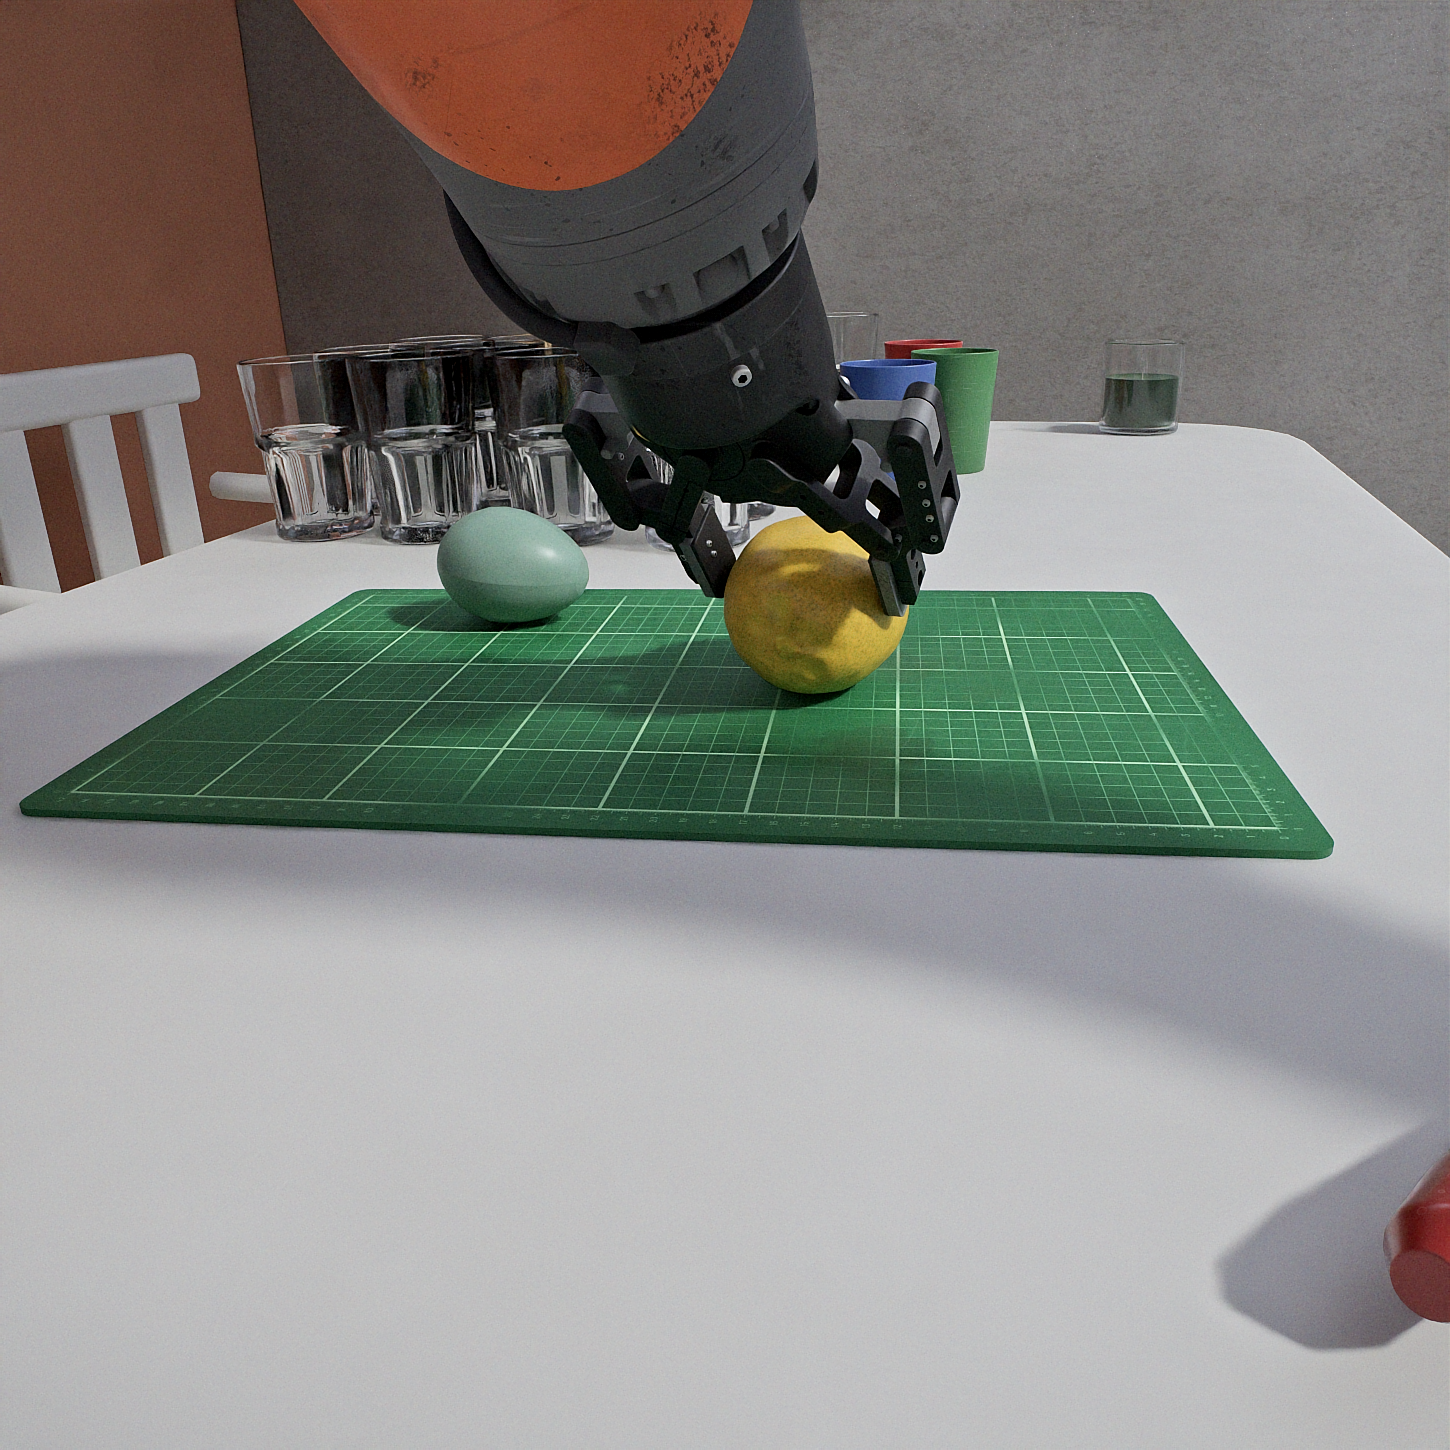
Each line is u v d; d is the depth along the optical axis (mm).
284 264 1914
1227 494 885
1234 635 560
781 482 398
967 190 1608
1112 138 1537
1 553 1230
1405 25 1404
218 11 1743
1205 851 356
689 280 305
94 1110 262
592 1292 212
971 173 1599
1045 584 657
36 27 1432
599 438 429
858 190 1645
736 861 365
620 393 364
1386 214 1485
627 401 365
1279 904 329
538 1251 221
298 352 1966
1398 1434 178
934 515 398
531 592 577
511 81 248
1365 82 1438
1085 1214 225
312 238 1885
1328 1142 240
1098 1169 236
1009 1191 232
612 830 381
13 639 626
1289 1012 282
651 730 462
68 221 1511
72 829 401
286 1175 242
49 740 482
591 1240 223
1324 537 745
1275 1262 212
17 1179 242
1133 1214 224
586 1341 202
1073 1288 209
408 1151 248
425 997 301
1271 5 1434
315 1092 267
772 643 459
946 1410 187
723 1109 258
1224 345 1594
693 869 361
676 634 580
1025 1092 259
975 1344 198
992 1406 187
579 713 482
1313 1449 177
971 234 1627
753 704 485
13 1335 204
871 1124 251
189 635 620
